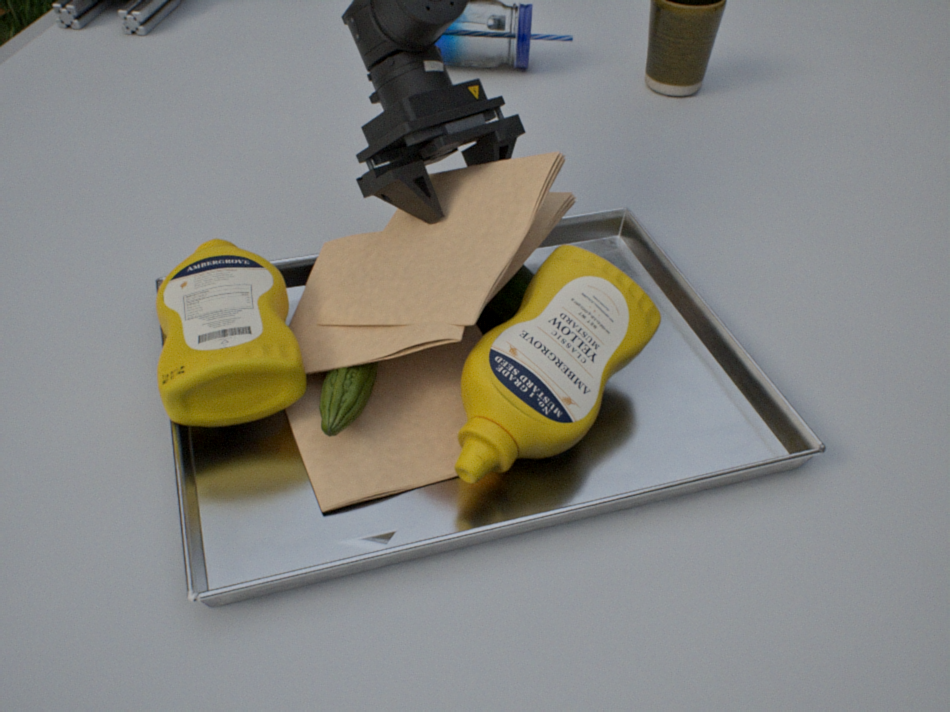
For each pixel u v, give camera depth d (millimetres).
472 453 590
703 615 551
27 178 909
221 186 907
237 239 838
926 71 1158
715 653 532
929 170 968
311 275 745
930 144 1012
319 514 600
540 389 605
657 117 1045
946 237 871
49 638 529
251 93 1064
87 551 575
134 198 886
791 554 587
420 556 574
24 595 550
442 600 554
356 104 1050
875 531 603
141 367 705
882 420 682
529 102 1065
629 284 658
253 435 652
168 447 643
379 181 688
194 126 1000
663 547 589
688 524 603
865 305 788
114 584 557
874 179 951
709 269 822
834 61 1175
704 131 1022
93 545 578
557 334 628
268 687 509
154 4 1191
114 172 922
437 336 608
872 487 632
